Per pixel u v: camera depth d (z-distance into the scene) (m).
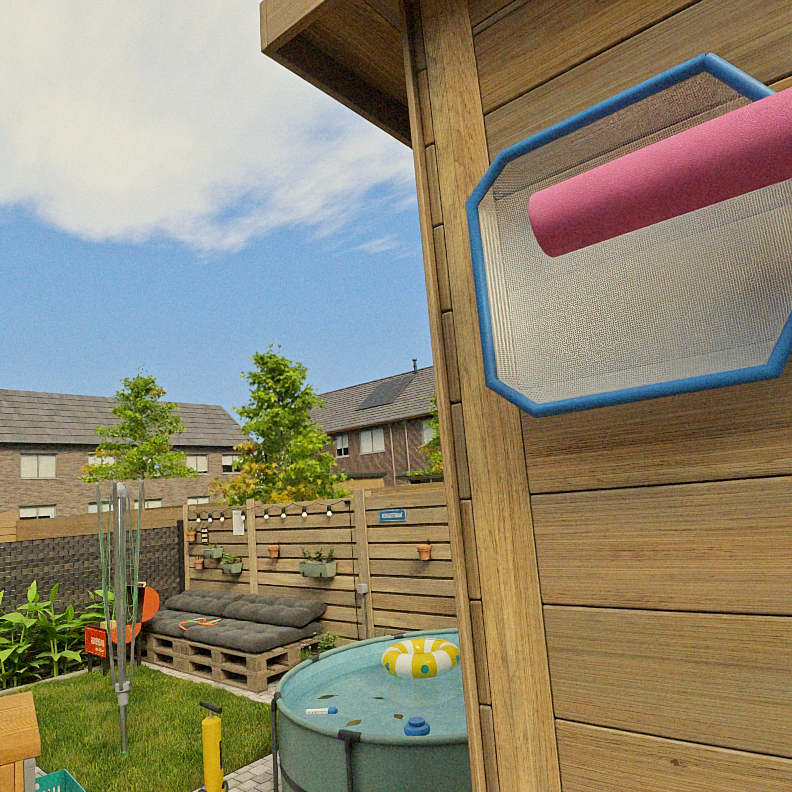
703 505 0.544
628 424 0.596
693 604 0.542
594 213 0.490
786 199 0.501
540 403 0.601
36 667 5.207
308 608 5.115
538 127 0.691
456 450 0.734
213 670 4.909
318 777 2.482
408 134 1.200
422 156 0.804
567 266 0.640
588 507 0.617
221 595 6.082
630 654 0.576
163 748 3.510
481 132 0.746
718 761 0.515
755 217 0.521
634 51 0.619
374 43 1.006
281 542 5.707
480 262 0.658
